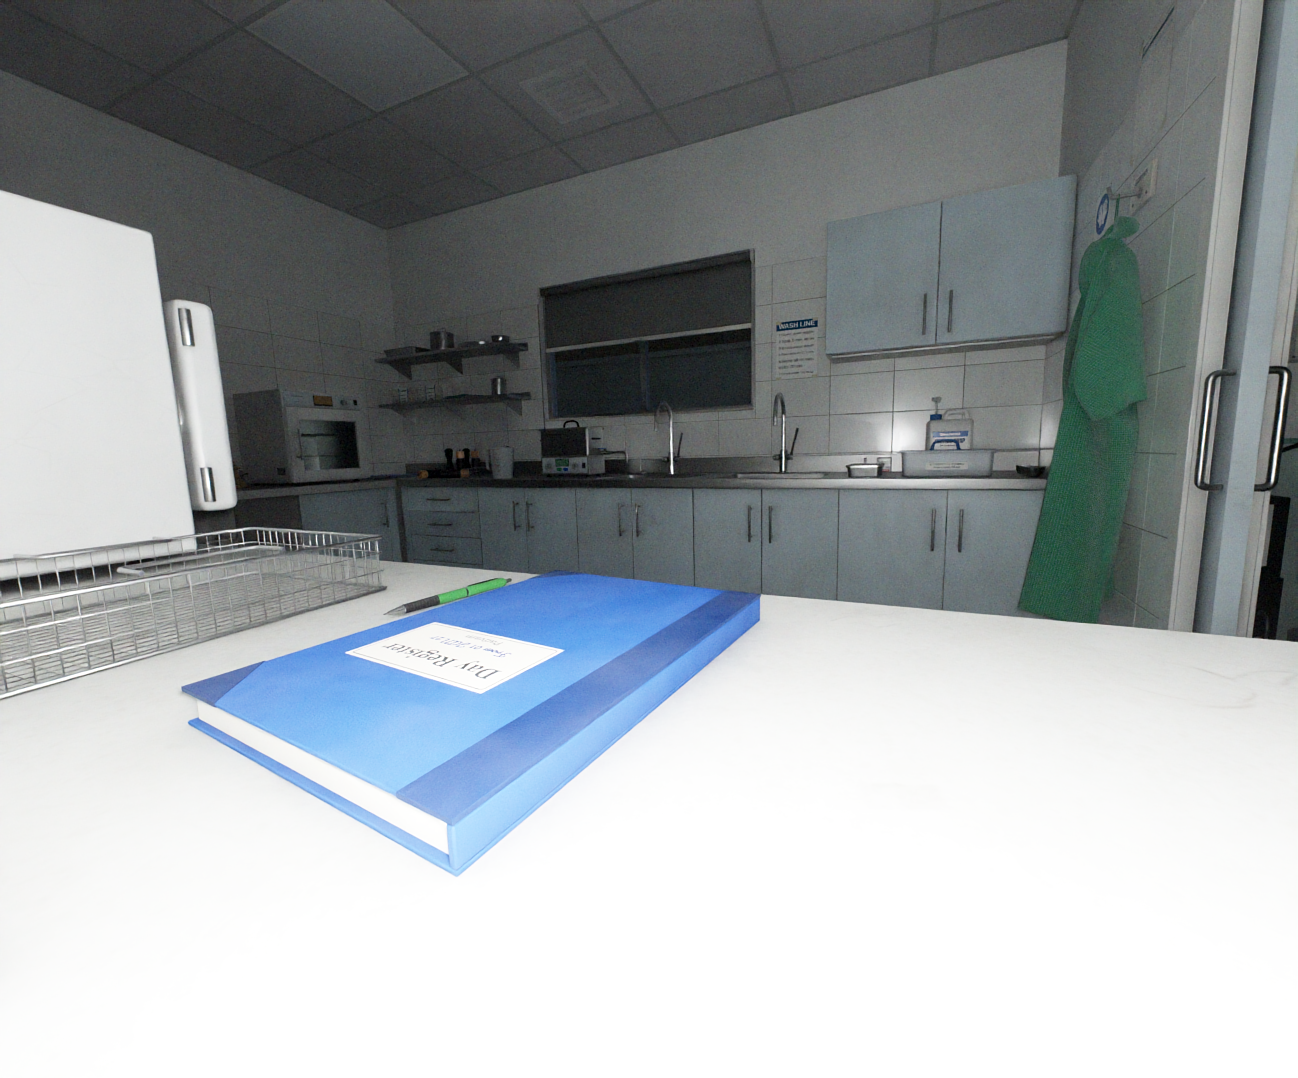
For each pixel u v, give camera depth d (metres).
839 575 2.279
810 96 2.519
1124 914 0.159
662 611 0.396
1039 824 0.197
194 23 2.004
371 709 0.254
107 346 0.667
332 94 2.415
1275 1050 0.123
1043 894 0.166
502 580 0.566
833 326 2.415
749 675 0.332
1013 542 1.999
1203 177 1.156
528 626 0.370
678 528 2.563
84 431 0.651
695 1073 0.121
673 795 0.219
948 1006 0.134
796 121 2.656
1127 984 0.138
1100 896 0.165
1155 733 0.255
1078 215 1.983
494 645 0.334
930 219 2.207
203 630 0.437
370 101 2.469
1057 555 1.591
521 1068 0.123
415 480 3.223
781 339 2.820
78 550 0.524
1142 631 0.389
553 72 2.310
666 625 0.364
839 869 0.178
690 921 0.160
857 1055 0.124
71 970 0.150
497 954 0.151
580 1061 0.124
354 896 0.173
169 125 2.606
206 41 2.091
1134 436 1.414
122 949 0.156
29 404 0.609
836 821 0.201
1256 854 0.180
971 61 2.316
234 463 2.771
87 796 0.229
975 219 2.144
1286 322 1.074
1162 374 1.305
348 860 0.188
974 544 2.053
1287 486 2.101
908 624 0.417
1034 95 2.263
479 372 3.688
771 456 2.911
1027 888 0.169
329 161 2.957
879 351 2.404
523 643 0.336
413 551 3.340
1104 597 1.543
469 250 3.586
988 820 0.199
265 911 0.168
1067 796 0.212
